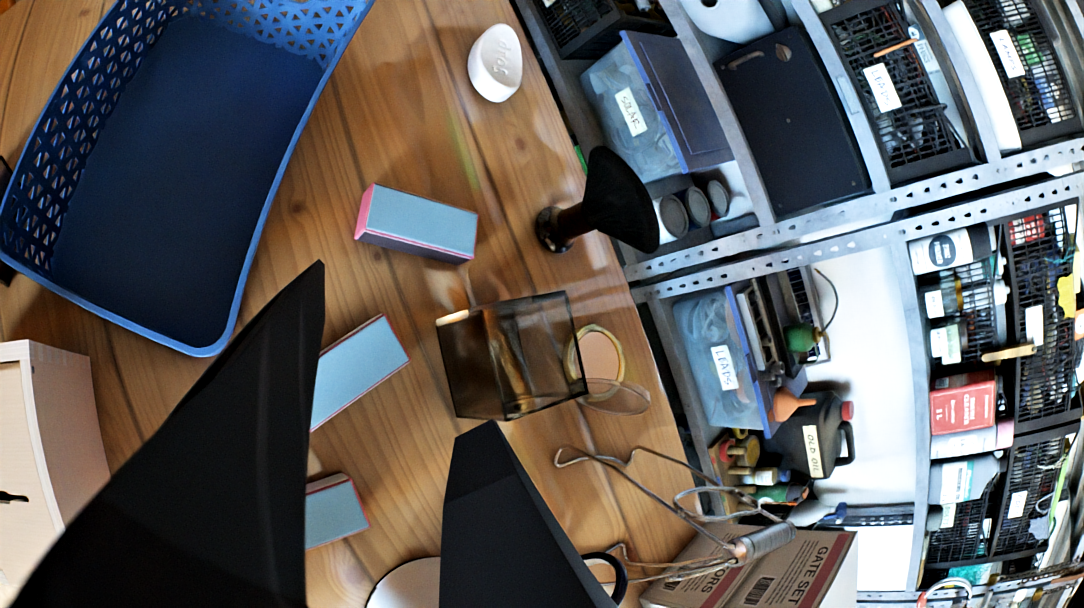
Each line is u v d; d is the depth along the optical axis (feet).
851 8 1.922
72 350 0.618
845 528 4.321
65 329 0.608
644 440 1.673
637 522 1.596
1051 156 1.163
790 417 3.951
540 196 1.561
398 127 1.283
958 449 2.138
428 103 1.355
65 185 0.565
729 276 3.222
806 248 2.721
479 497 0.299
